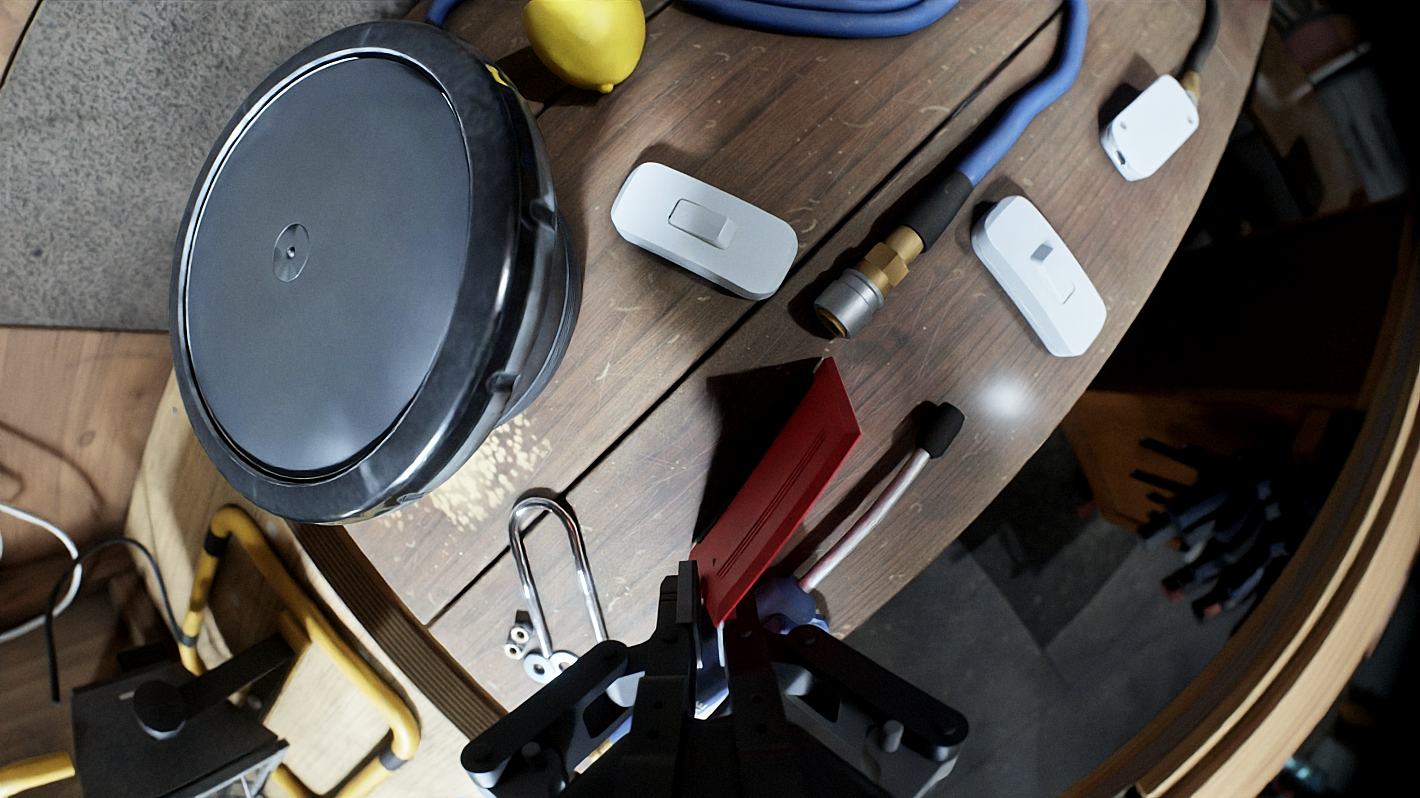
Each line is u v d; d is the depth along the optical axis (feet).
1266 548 0.979
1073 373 0.681
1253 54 0.485
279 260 0.457
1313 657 0.345
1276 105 1.386
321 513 0.447
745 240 0.699
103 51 0.337
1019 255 0.635
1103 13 0.600
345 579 0.969
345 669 0.855
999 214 0.642
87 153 0.433
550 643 0.838
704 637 0.756
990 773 3.403
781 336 0.756
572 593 0.826
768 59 0.732
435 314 0.427
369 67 0.431
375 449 0.429
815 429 0.515
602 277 0.792
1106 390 2.283
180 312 0.482
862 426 0.744
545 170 0.447
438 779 0.910
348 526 0.894
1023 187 0.678
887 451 0.740
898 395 0.733
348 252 0.440
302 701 0.967
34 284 0.455
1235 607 1.155
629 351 0.791
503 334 0.421
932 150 0.701
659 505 0.796
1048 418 0.693
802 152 0.735
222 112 0.660
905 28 0.659
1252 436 1.195
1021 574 3.337
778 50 0.728
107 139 0.458
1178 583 1.444
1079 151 0.650
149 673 0.567
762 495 0.556
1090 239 0.660
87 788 0.262
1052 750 3.289
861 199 0.731
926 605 3.474
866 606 0.754
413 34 0.407
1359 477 0.413
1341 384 0.665
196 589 0.941
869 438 0.743
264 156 0.459
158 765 0.418
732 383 0.770
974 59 0.672
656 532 0.799
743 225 0.697
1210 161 0.579
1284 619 0.470
